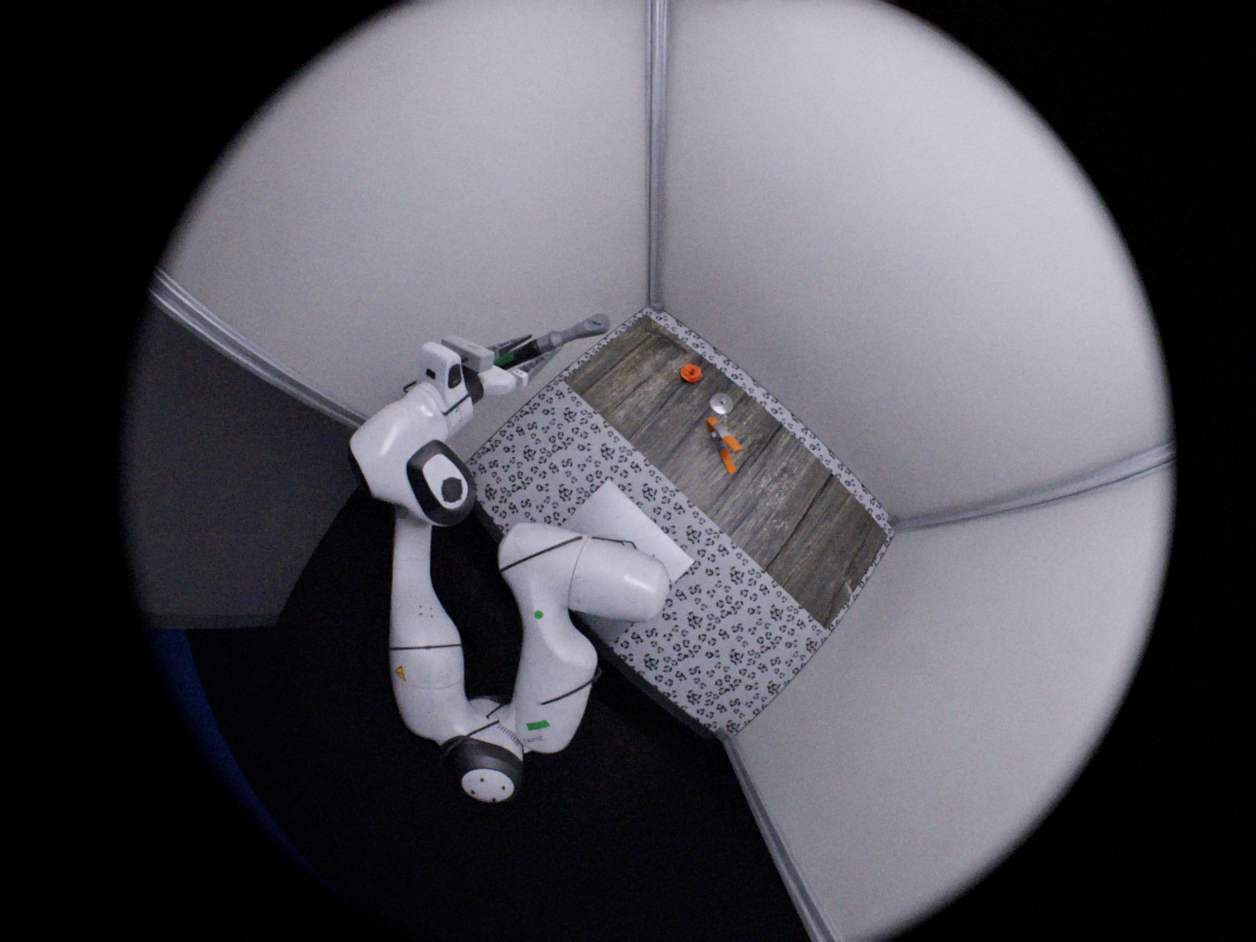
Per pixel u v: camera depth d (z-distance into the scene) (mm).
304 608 1415
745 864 967
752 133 306
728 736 623
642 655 712
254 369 183
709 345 927
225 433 568
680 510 804
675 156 441
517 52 134
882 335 457
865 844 144
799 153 291
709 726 656
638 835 1106
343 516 1621
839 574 754
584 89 248
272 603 1245
